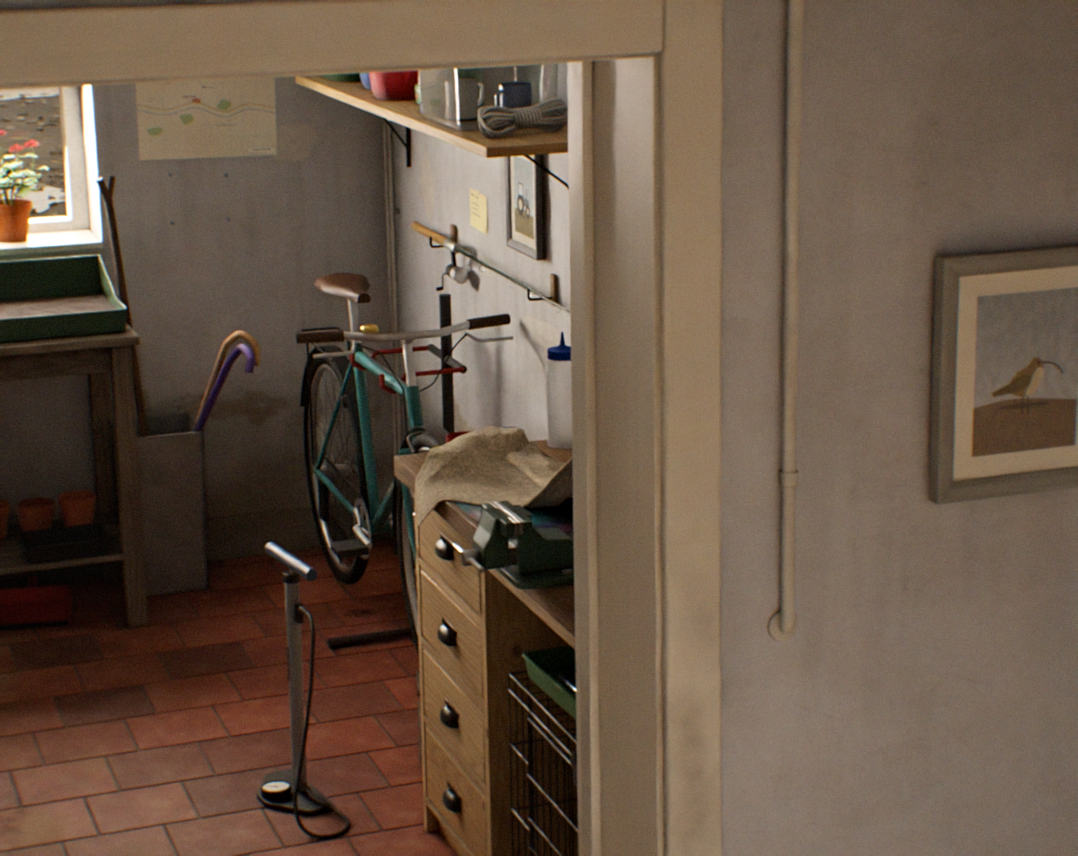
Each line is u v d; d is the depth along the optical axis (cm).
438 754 505.0
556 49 223.2
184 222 693.8
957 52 240.0
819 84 235.5
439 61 219.5
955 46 239.8
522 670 466.8
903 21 237.1
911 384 247.4
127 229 688.7
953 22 239.1
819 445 245.3
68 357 638.7
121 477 650.0
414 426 592.8
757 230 236.9
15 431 691.3
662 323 234.5
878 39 236.6
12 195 681.5
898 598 252.9
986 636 257.9
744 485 243.3
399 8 217.0
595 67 243.8
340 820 528.4
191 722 588.9
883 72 237.7
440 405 684.8
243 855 511.7
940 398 245.5
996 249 247.1
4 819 534.2
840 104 236.8
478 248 633.0
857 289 242.5
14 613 674.1
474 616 468.4
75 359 639.5
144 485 677.4
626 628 251.7
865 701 254.5
